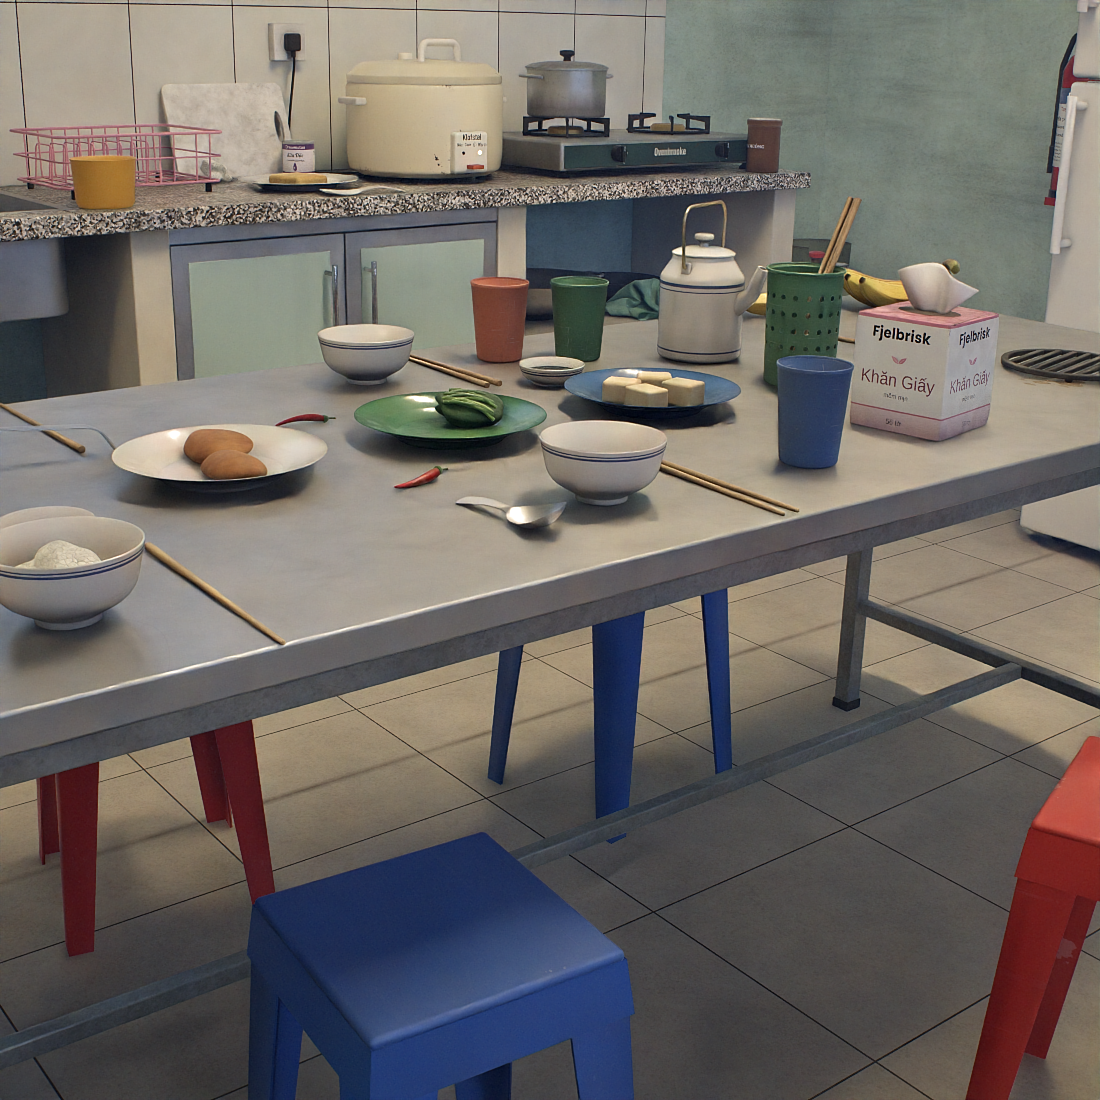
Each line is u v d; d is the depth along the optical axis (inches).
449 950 47.13
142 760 96.11
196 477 54.29
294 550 47.45
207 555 46.86
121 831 87.51
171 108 130.47
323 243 120.82
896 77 173.09
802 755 80.89
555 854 71.13
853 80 178.22
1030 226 162.62
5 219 103.18
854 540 56.35
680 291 74.41
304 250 119.95
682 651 114.91
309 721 102.09
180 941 77.02
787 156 180.52
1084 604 125.98
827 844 87.63
